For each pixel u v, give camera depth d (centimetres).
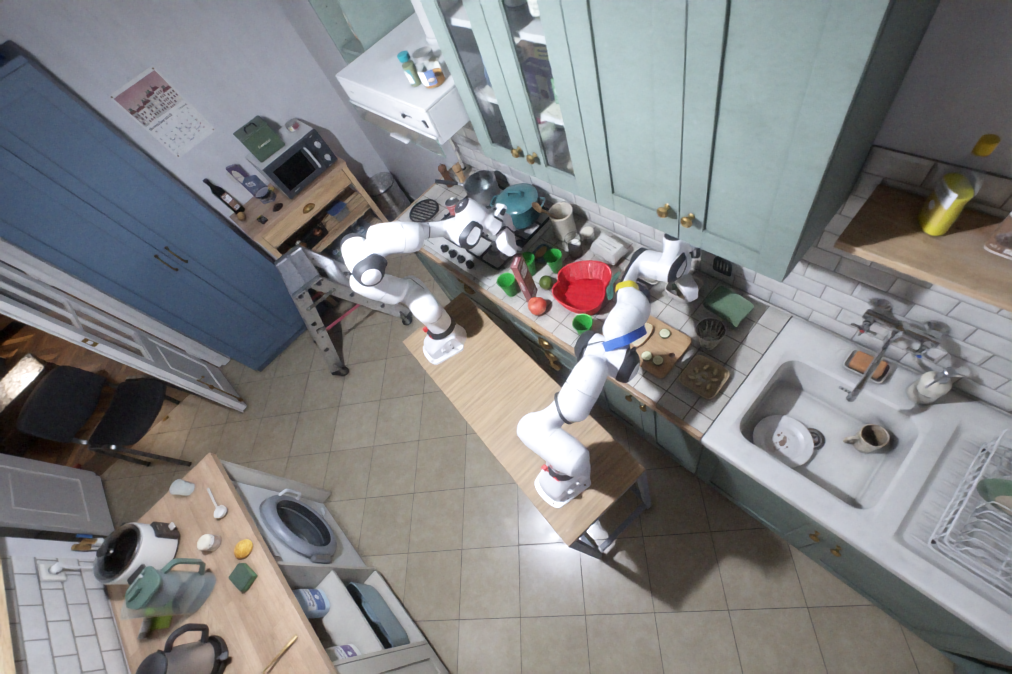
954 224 96.9
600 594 214.9
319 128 328.1
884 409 144.7
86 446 360.2
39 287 254.1
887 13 58.5
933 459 131.4
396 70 157.6
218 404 344.3
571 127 119.0
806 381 162.2
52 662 149.2
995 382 127.1
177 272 269.4
